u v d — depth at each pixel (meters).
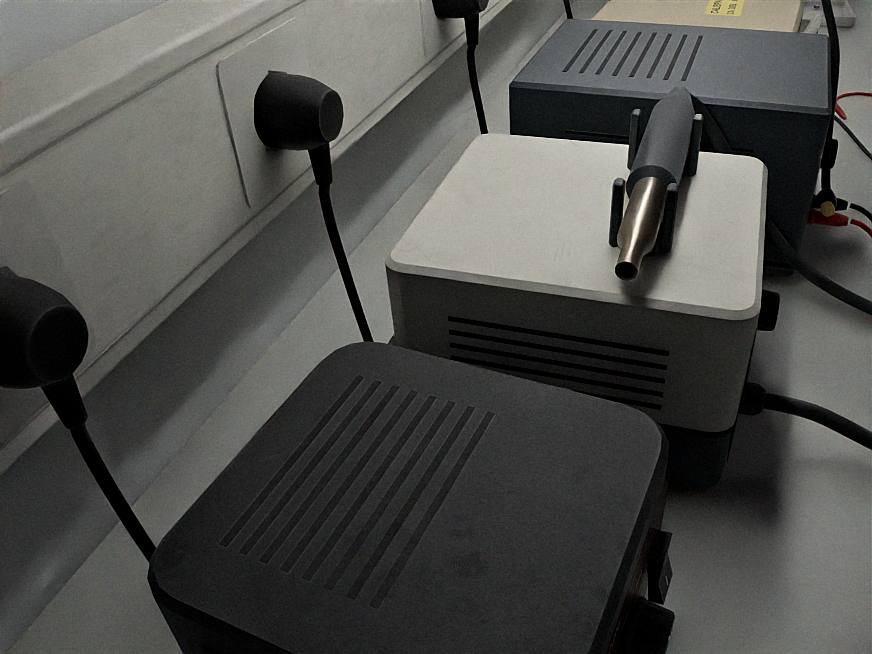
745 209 0.383
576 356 0.358
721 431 0.362
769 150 0.474
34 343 0.230
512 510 0.264
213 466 0.427
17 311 0.230
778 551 0.359
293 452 0.293
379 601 0.239
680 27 0.583
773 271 0.521
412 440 0.294
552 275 0.348
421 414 0.304
